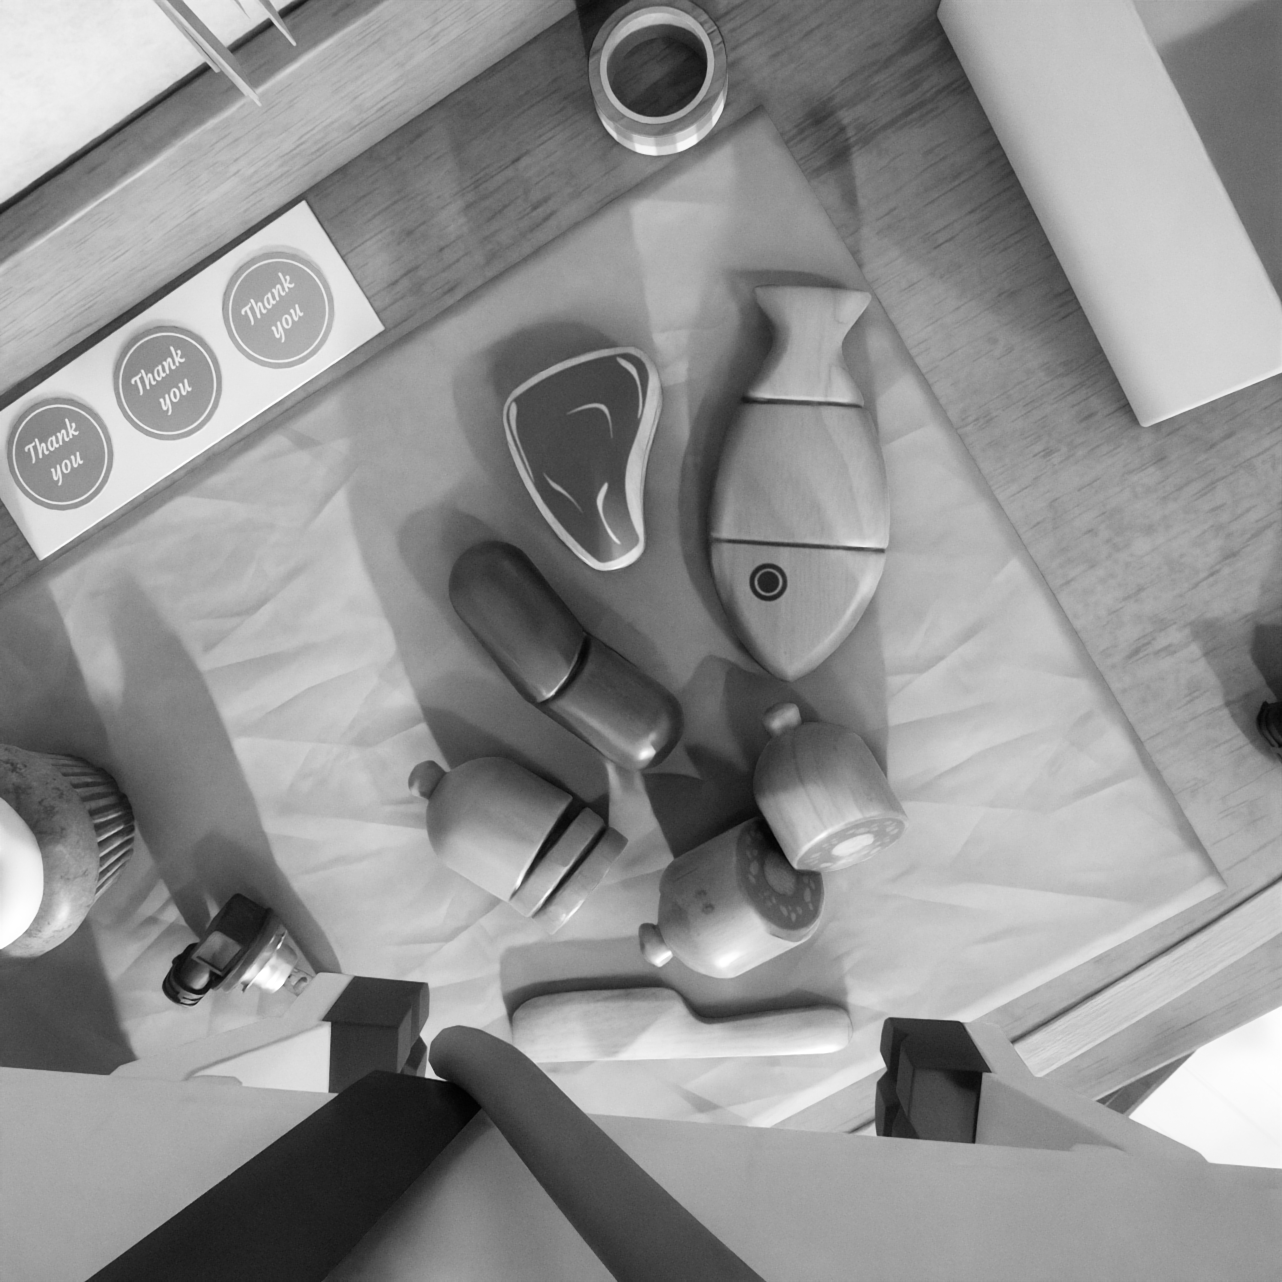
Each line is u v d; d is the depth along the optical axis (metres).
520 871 0.333
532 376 0.342
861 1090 0.369
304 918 0.383
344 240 0.366
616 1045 0.369
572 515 0.342
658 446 0.360
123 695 0.383
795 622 0.346
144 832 0.386
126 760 0.385
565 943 0.375
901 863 0.362
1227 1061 0.451
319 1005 0.133
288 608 0.376
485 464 0.366
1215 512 0.346
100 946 0.391
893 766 0.360
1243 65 0.335
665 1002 0.366
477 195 0.361
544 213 0.359
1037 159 0.324
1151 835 0.354
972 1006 0.363
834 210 0.351
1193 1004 0.357
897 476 0.354
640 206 0.356
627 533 0.342
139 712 0.383
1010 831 0.358
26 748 0.388
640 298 0.358
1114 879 0.356
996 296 0.348
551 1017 0.371
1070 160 0.305
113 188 0.311
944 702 0.357
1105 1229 0.083
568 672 0.338
